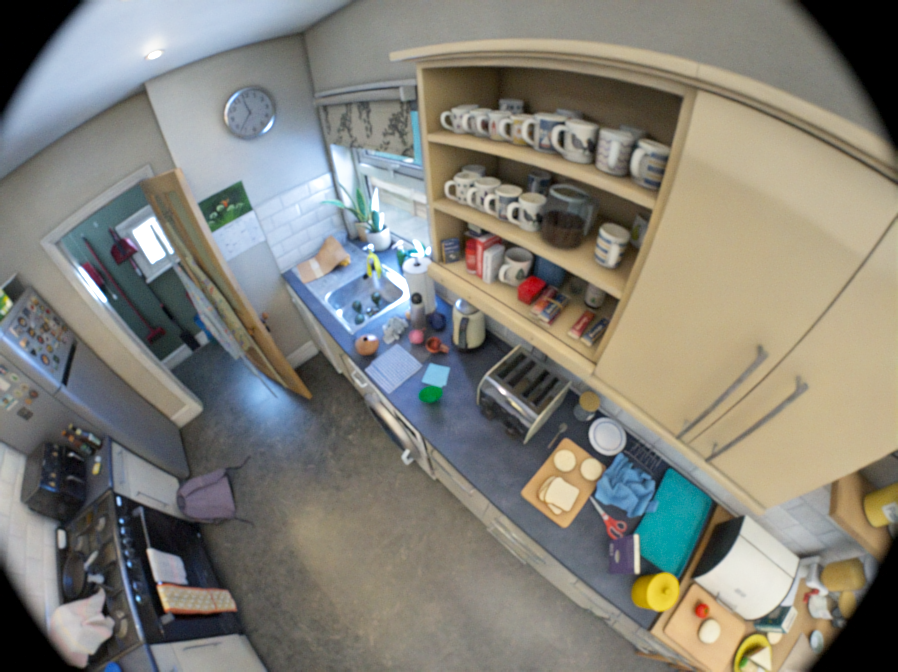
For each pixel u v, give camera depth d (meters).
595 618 1.221
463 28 0.646
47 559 0.539
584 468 1.031
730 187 0.264
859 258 0.148
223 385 2.535
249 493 1.865
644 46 0.385
